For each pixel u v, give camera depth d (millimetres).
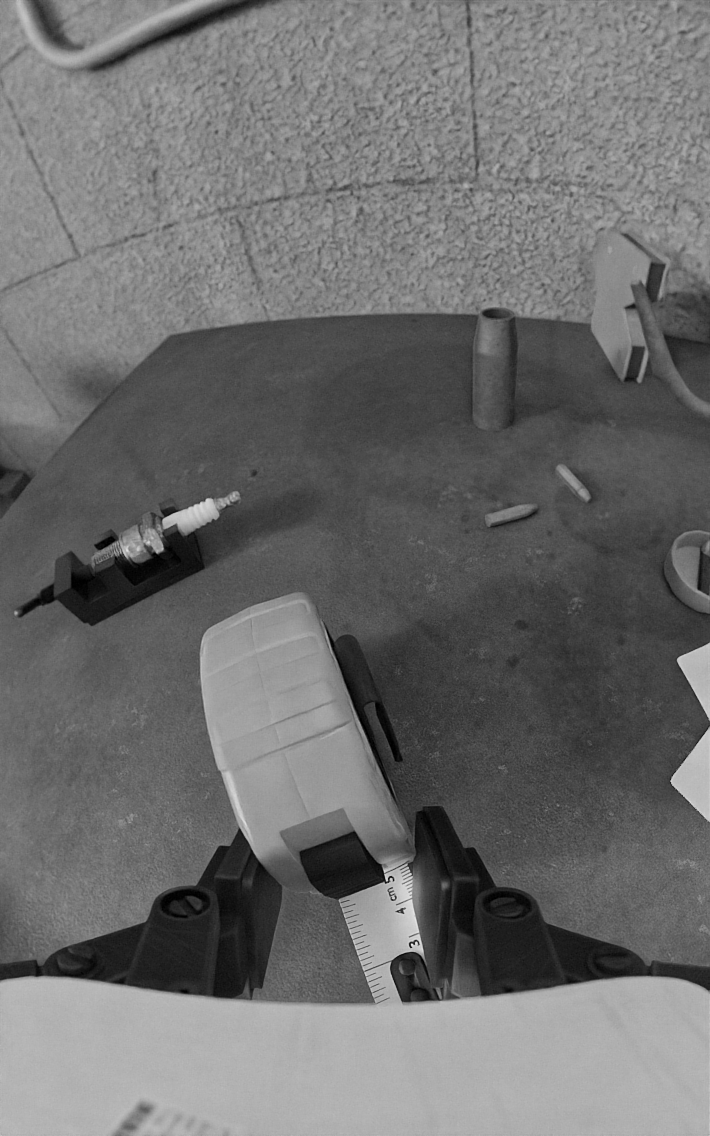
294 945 120
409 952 109
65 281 373
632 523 189
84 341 442
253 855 87
